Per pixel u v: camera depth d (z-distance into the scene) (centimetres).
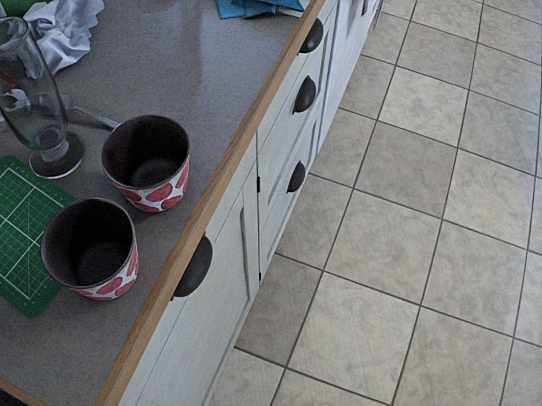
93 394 42.0
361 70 188.0
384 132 172.8
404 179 162.9
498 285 143.9
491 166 166.3
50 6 66.6
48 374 42.7
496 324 137.7
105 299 45.3
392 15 206.2
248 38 65.3
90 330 45.1
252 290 122.6
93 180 53.6
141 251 49.4
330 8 97.3
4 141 56.4
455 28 203.3
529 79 189.2
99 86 60.8
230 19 67.3
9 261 48.2
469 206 158.0
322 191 160.1
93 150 55.7
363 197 159.2
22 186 52.8
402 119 176.1
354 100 180.1
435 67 190.3
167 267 48.5
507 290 143.1
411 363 132.2
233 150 55.7
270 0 66.3
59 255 44.5
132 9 68.6
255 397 127.5
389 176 163.4
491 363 131.7
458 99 181.8
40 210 51.3
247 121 57.9
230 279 96.2
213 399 127.0
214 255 74.8
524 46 199.6
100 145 56.0
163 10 68.4
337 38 114.1
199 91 60.3
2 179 53.3
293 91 90.1
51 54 59.2
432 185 161.9
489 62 193.2
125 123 48.9
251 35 65.6
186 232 50.5
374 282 144.6
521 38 202.3
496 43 199.6
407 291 143.1
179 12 68.1
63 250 45.2
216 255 76.0
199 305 79.2
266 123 78.4
